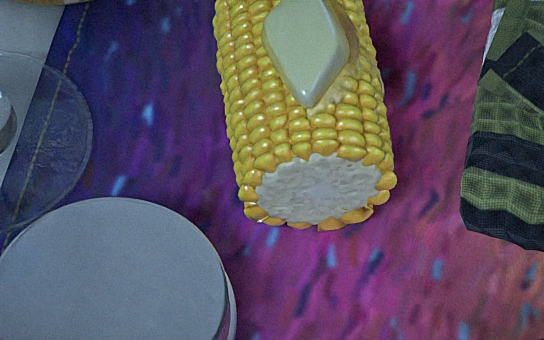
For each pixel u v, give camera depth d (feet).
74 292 1.461
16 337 1.435
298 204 1.551
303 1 1.518
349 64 1.523
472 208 1.576
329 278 1.570
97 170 1.640
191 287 1.464
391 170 1.548
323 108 1.494
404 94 1.695
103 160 1.648
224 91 1.602
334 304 1.553
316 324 1.541
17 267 1.476
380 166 1.523
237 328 1.538
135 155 1.652
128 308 1.452
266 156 1.490
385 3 1.766
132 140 1.663
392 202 1.618
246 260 1.582
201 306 1.453
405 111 1.682
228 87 1.572
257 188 1.522
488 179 1.585
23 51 1.733
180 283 1.466
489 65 1.662
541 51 1.581
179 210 1.612
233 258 1.583
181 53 1.727
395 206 1.615
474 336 1.533
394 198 1.620
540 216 1.565
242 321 1.543
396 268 1.575
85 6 1.763
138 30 1.745
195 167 1.644
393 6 1.763
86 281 1.467
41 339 1.434
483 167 1.596
